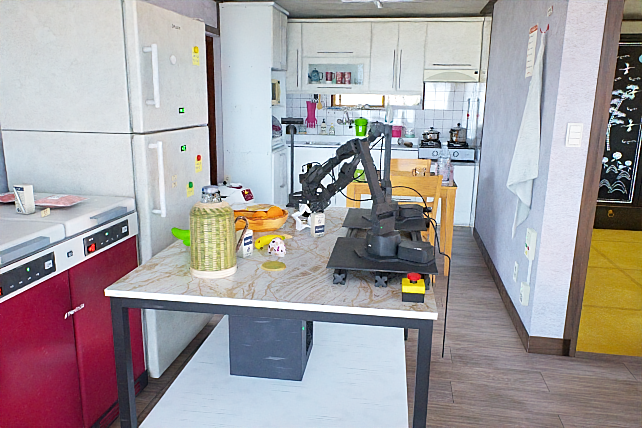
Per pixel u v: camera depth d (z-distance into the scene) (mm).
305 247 2103
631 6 4801
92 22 2105
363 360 2266
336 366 2212
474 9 5104
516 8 3646
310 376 2130
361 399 1975
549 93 2664
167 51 2351
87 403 1931
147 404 2304
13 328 1539
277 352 2075
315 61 5679
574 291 2708
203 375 2124
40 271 1630
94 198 2149
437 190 3707
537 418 2249
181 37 2486
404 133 6010
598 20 2415
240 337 2083
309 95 6102
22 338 1578
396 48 5505
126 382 1700
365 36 5530
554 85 2580
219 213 1700
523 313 2968
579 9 2419
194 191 2737
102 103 2176
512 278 3308
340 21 5523
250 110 5010
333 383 2081
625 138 5277
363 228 2419
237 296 1583
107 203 2057
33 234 1606
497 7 4485
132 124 2187
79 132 2230
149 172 2245
